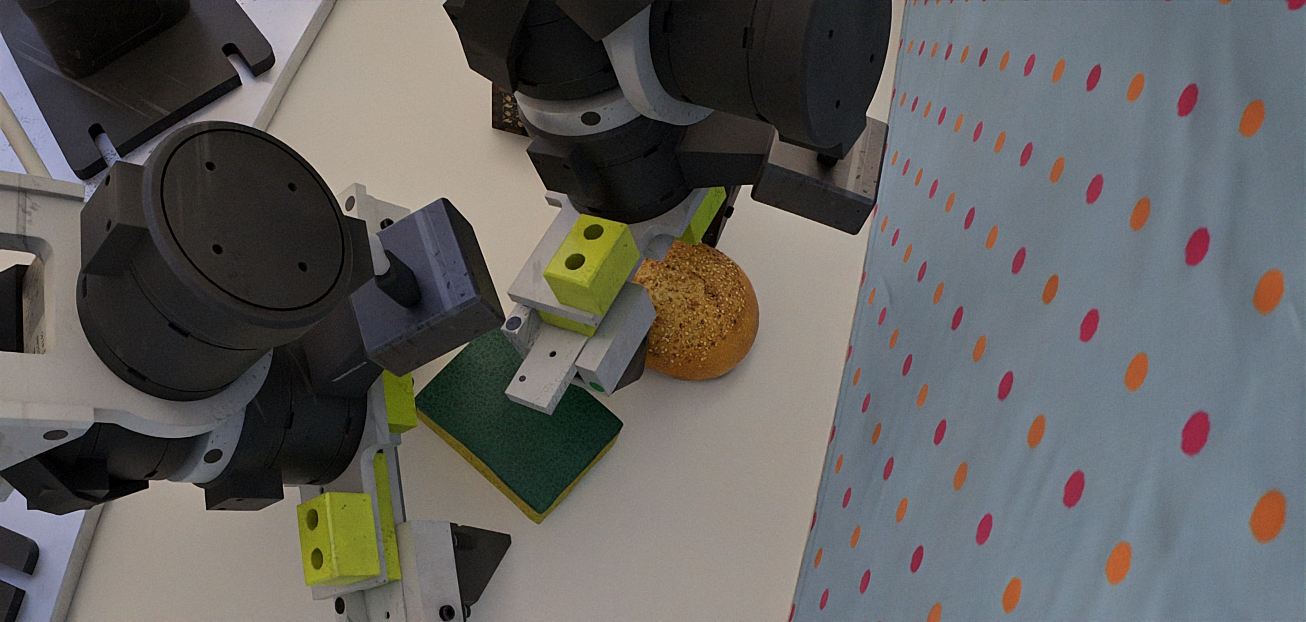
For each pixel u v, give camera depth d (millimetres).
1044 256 239
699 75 224
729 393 442
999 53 303
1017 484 230
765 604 430
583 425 411
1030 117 263
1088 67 221
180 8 419
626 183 312
